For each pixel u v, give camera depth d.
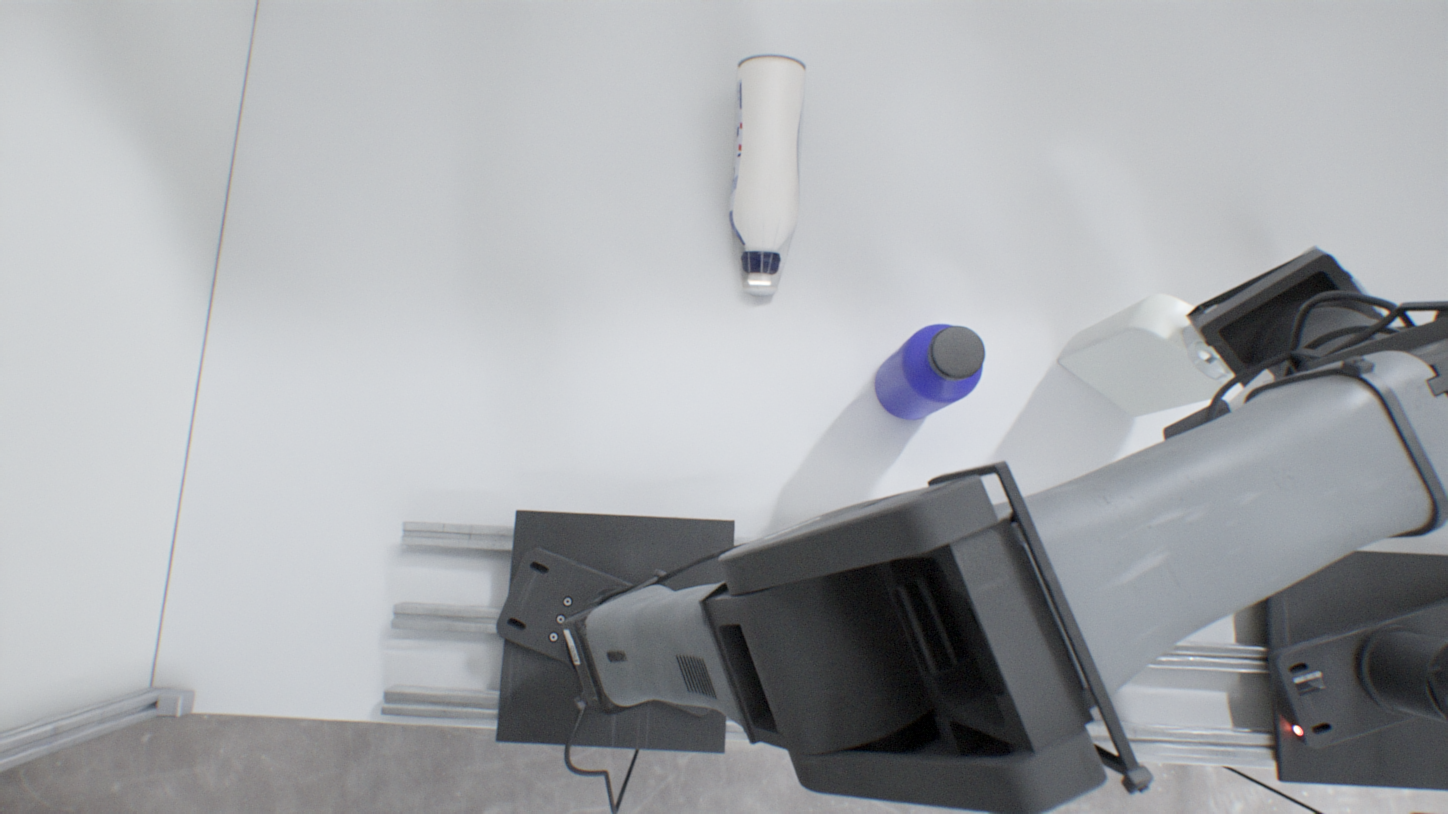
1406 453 0.243
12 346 0.500
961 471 0.230
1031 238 0.694
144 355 0.613
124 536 0.601
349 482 0.662
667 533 0.629
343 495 0.661
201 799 1.339
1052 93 0.716
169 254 0.635
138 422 0.610
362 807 1.336
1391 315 0.324
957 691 0.241
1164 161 0.706
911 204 0.700
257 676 0.638
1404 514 0.240
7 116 0.489
